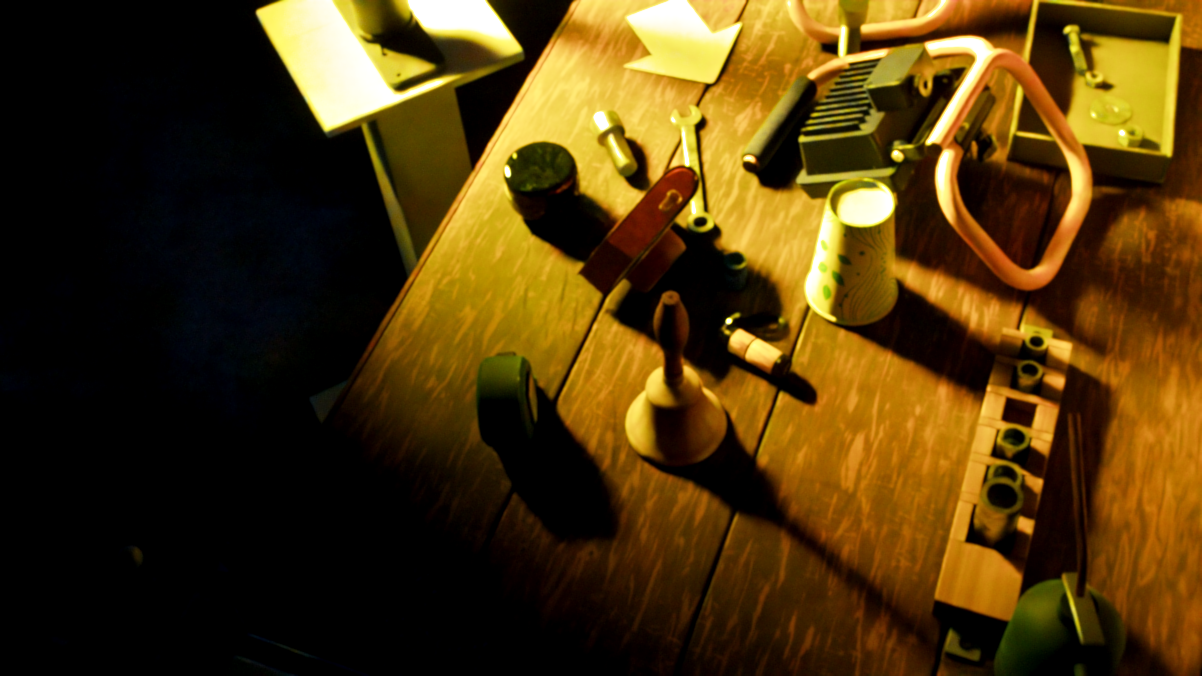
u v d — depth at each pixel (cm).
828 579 99.5
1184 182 121.5
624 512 104.3
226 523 198.9
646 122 131.1
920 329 113.2
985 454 102.5
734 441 107.6
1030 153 123.0
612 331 115.4
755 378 111.3
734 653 96.4
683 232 121.9
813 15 139.4
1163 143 122.9
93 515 165.3
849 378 110.6
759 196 124.0
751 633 97.3
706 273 118.7
